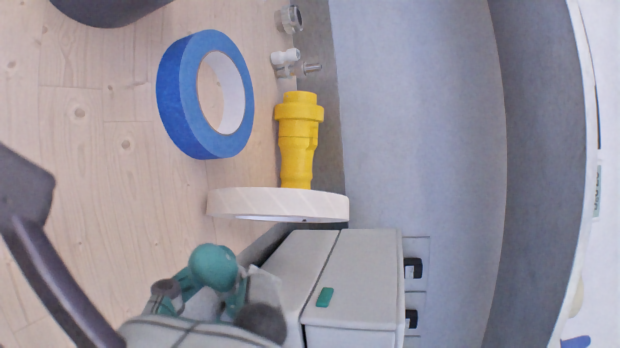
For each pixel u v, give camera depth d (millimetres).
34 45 92
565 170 243
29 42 89
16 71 84
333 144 516
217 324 61
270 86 399
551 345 227
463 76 454
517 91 362
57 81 110
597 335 385
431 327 536
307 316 228
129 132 166
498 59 426
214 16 260
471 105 458
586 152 199
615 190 360
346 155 545
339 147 513
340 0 501
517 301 353
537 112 305
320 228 547
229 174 289
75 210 123
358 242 372
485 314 493
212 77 261
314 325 227
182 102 185
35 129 99
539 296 283
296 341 233
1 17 68
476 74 445
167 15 194
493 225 471
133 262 161
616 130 346
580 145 209
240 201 190
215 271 104
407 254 525
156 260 182
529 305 308
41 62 98
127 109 163
